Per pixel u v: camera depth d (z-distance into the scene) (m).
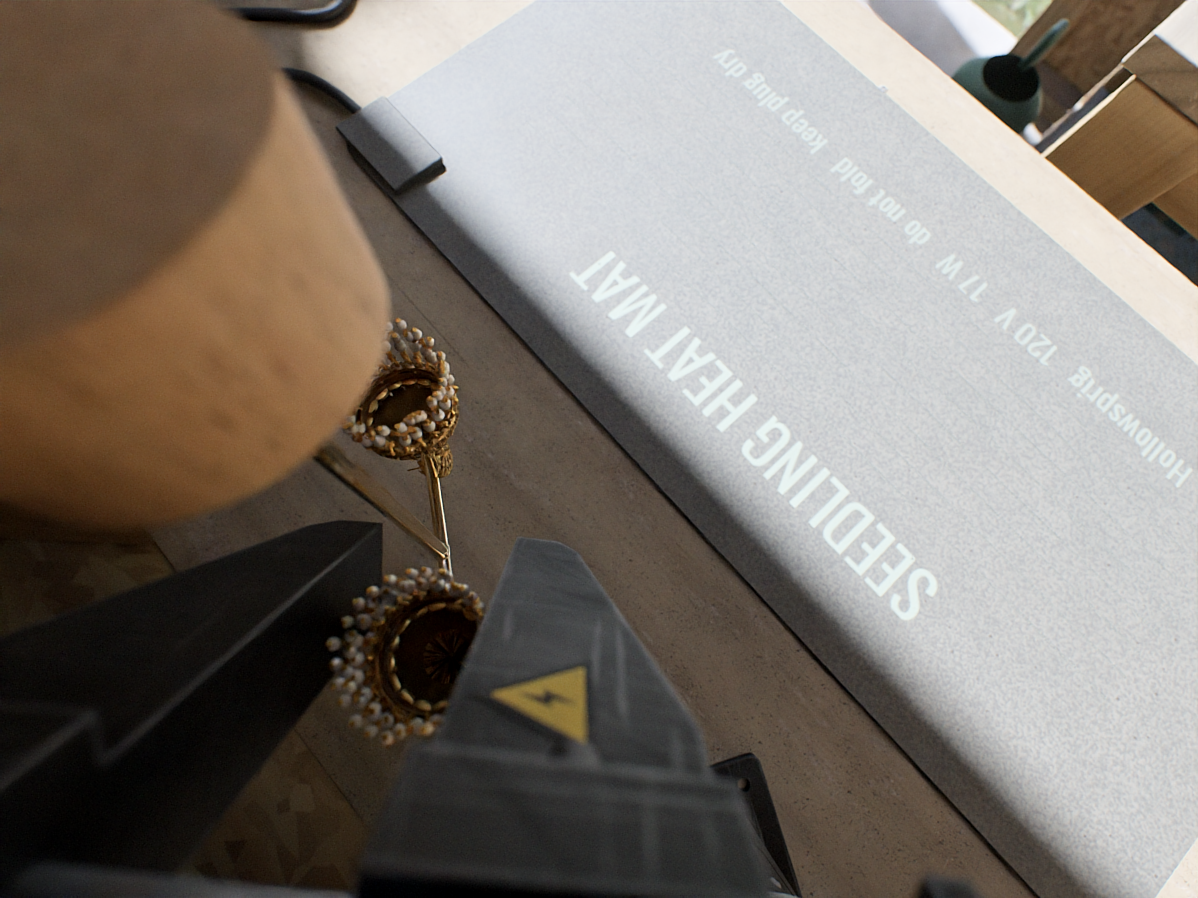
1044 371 0.264
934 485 0.249
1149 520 0.250
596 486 0.245
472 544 0.237
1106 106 0.299
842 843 0.218
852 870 0.216
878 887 0.215
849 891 0.215
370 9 0.297
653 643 0.232
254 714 0.080
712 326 0.261
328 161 0.275
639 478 0.247
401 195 0.269
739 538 0.239
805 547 0.240
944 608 0.237
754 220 0.275
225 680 0.072
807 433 0.251
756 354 0.259
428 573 0.107
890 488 0.247
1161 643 0.238
